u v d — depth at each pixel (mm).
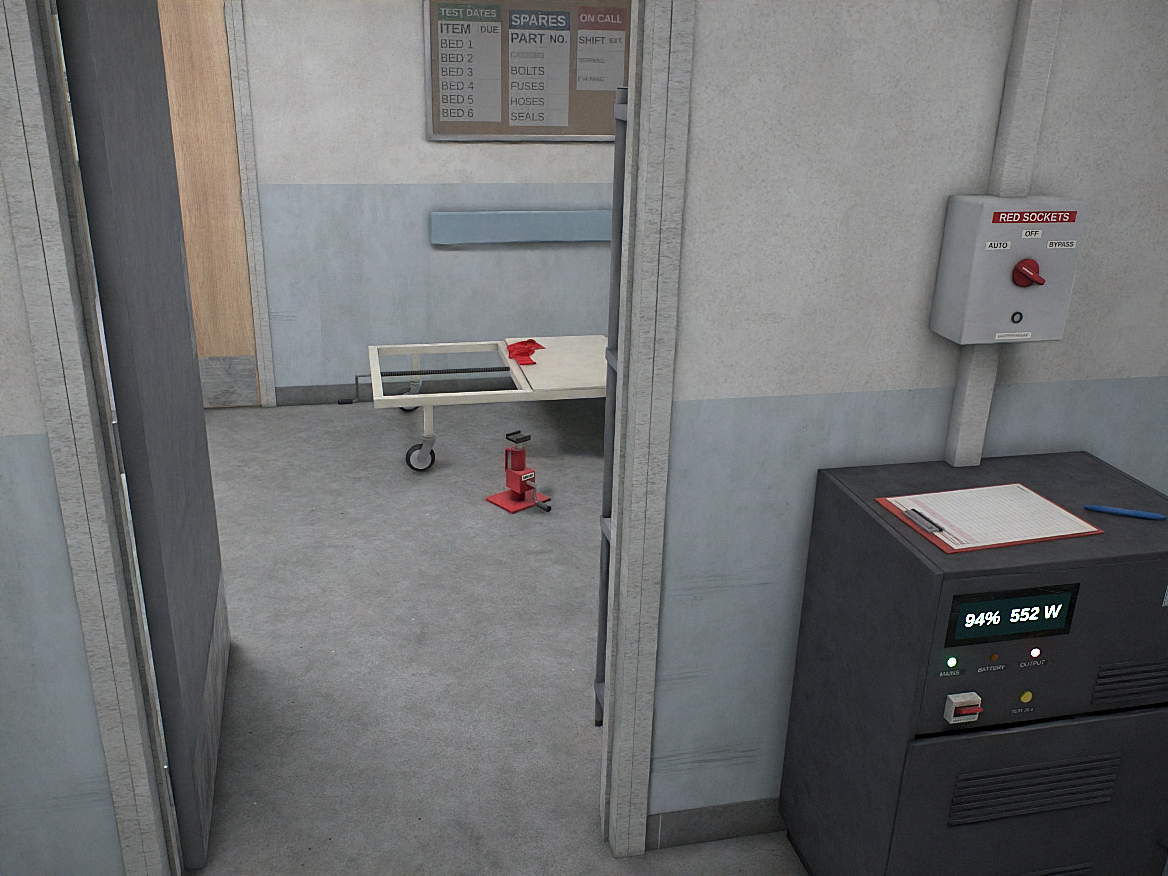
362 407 5034
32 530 1733
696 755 2228
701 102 1721
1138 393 2139
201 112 4480
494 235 4908
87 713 1876
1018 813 1848
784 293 1880
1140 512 1844
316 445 4547
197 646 2328
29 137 1510
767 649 2167
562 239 4988
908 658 1728
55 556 1758
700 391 1914
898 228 1883
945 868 1862
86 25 1594
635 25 1706
